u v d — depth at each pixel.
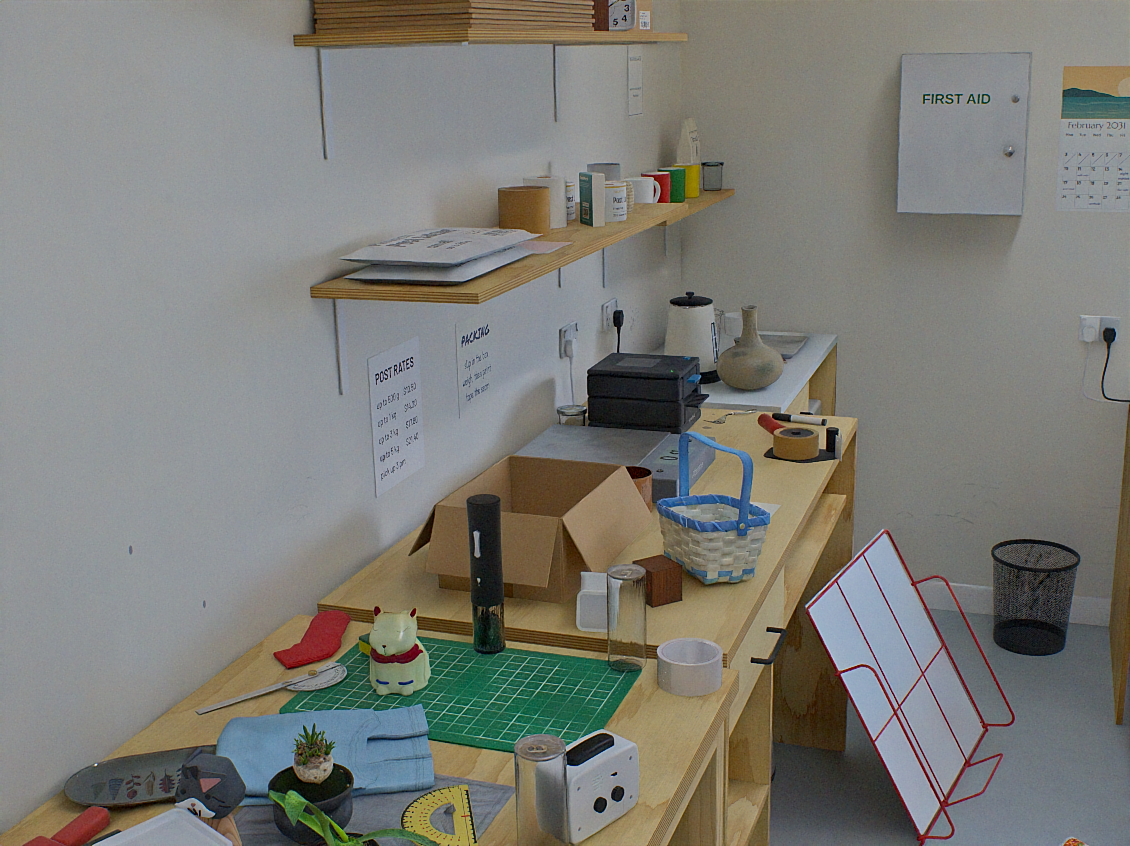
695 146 4.146
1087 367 4.138
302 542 2.276
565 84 3.334
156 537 1.893
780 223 4.339
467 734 1.835
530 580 2.217
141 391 1.840
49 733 1.704
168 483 1.911
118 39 1.743
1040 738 3.616
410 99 2.546
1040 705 3.797
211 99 1.947
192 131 1.909
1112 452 4.176
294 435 2.229
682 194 3.877
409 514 2.660
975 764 3.466
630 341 3.995
